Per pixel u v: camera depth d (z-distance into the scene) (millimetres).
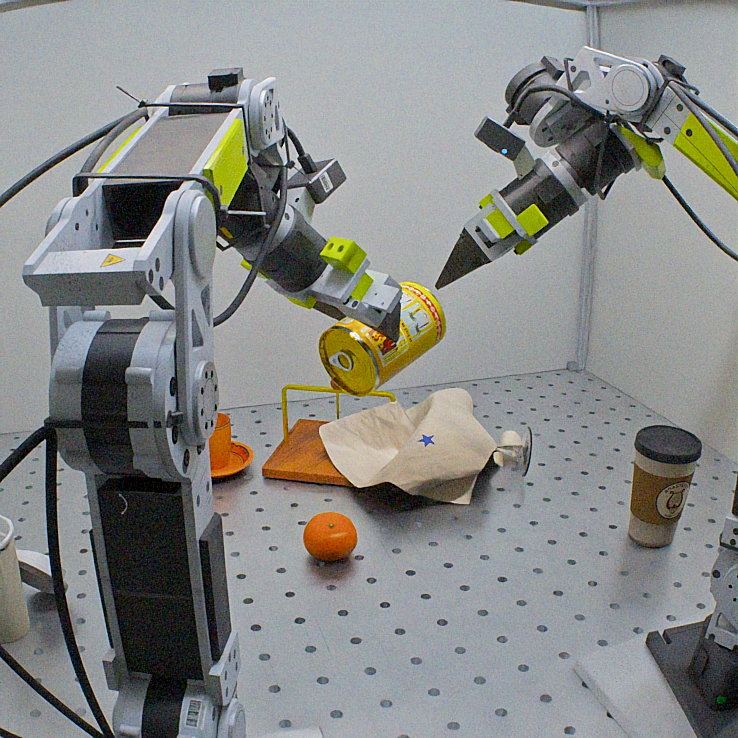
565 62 577
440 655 729
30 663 687
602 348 1489
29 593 809
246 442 1234
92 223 370
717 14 962
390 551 921
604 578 844
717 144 448
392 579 863
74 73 1089
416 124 1295
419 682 690
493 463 1149
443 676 697
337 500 1048
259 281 1310
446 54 1264
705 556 868
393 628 774
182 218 337
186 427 355
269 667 713
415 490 998
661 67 535
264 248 562
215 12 1124
